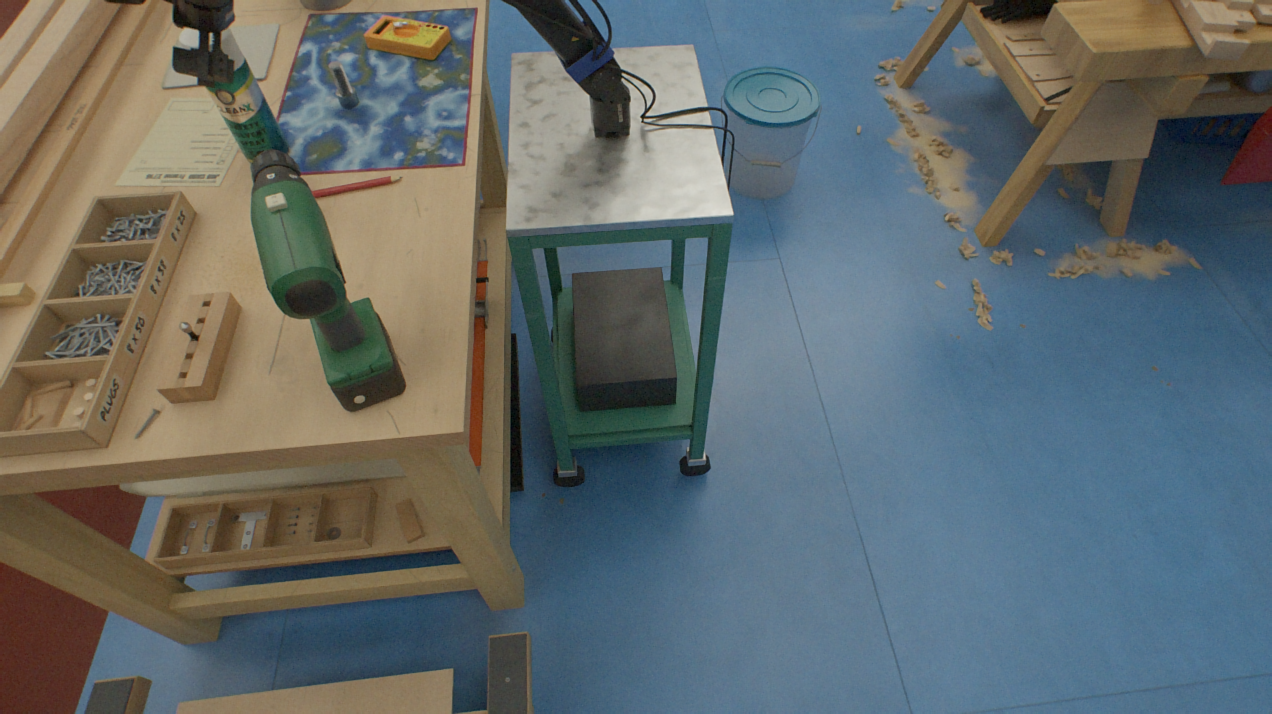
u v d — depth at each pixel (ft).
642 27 8.987
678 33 8.917
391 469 4.603
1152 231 6.969
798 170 7.420
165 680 4.479
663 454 5.468
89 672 4.501
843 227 6.937
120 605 3.926
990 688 4.521
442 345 2.770
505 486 4.691
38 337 2.653
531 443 5.506
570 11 2.971
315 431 2.540
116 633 4.640
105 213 3.076
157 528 4.375
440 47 3.911
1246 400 5.828
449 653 4.600
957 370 5.964
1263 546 5.099
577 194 3.273
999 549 5.059
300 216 2.077
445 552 4.992
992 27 7.013
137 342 2.692
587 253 6.686
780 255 6.706
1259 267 6.704
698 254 6.698
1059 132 6.036
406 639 4.646
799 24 9.082
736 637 4.685
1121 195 6.555
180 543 4.302
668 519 5.160
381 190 3.282
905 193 7.239
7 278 2.938
